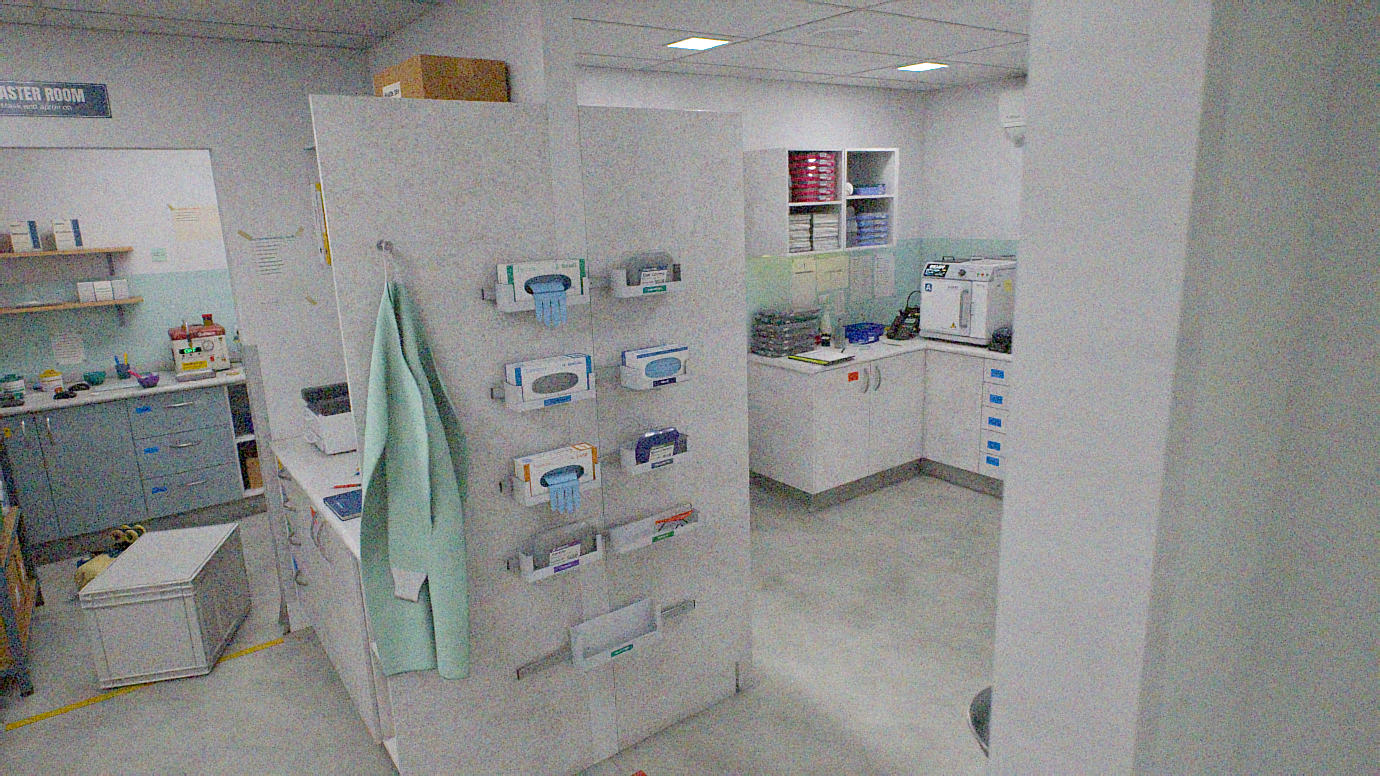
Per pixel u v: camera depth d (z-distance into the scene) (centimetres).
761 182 451.1
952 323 488.1
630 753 269.2
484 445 222.8
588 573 250.8
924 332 507.4
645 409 253.7
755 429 492.5
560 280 220.6
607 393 244.2
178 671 321.6
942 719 280.8
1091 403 66.0
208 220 500.9
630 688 268.6
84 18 266.1
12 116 272.1
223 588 348.7
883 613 352.5
